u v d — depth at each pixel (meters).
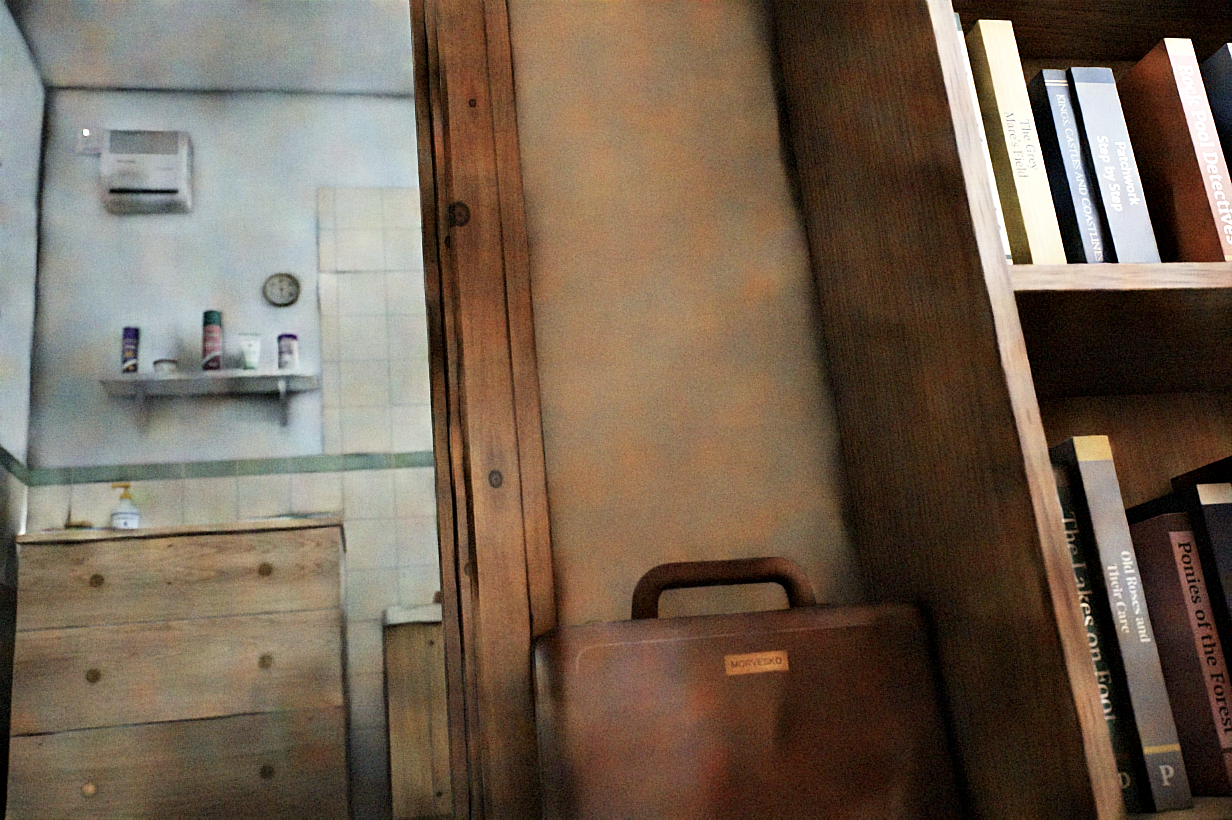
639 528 0.929
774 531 0.952
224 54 3.621
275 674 2.888
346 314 3.646
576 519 0.921
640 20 1.083
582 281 0.987
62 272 3.515
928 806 0.770
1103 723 0.658
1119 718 0.755
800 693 0.773
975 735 0.767
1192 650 0.816
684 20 1.093
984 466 0.744
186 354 3.513
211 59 3.639
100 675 2.783
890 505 0.880
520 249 0.965
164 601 2.889
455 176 0.977
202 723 2.820
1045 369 0.927
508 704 0.852
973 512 0.759
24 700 2.757
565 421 0.945
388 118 3.900
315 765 2.842
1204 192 0.901
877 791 0.765
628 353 0.975
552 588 0.882
